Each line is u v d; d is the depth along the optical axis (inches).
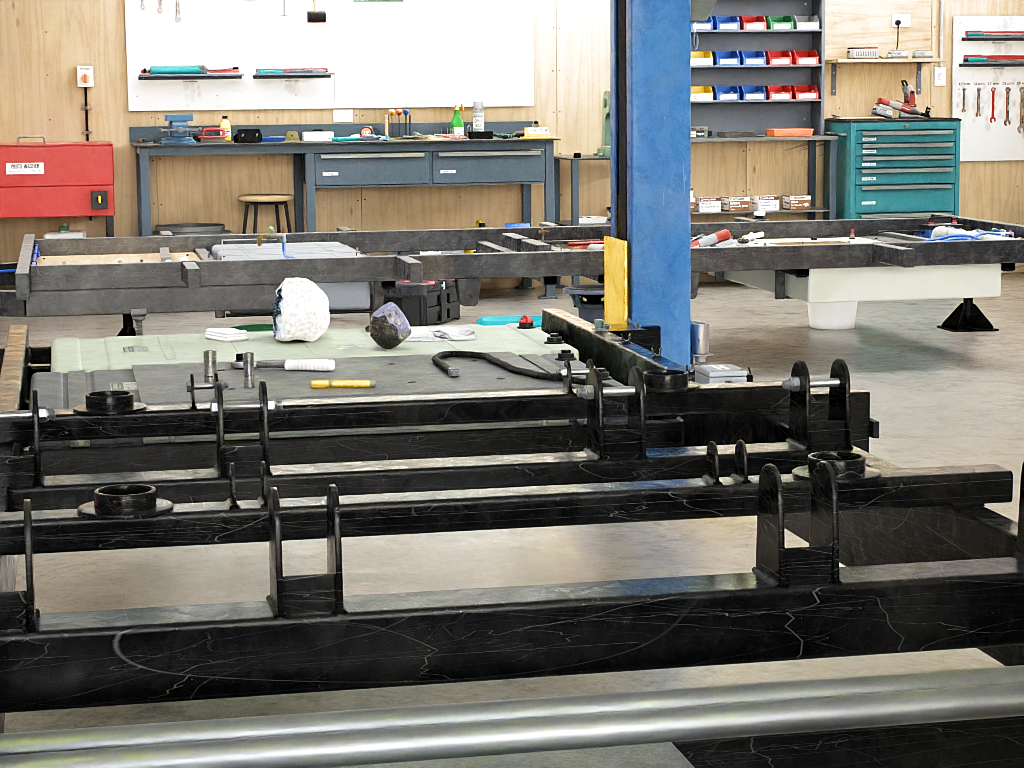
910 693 86.46
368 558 221.42
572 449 183.71
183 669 103.90
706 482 127.33
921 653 182.36
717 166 520.87
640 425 146.36
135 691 103.57
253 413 157.72
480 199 510.14
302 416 158.49
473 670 106.89
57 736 82.19
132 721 165.18
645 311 274.87
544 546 226.28
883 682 88.56
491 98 505.91
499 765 87.25
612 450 146.19
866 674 176.08
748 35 517.49
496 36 504.15
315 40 495.74
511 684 174.26
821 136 507.53
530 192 509.12
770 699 87.47
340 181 475.25
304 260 336.17
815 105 519.93
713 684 173.63
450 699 170.19
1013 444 286.51
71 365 203.06
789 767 101.90
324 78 497.34
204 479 140.63
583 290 434.48
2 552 118.28
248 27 492.26
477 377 190.57
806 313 451.76
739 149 521.41
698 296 490.31
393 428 182.04
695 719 84.28
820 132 517.25
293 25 494.26
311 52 495.93
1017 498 249.49
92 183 467.81
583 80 511.27
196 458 177.25
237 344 217.22
